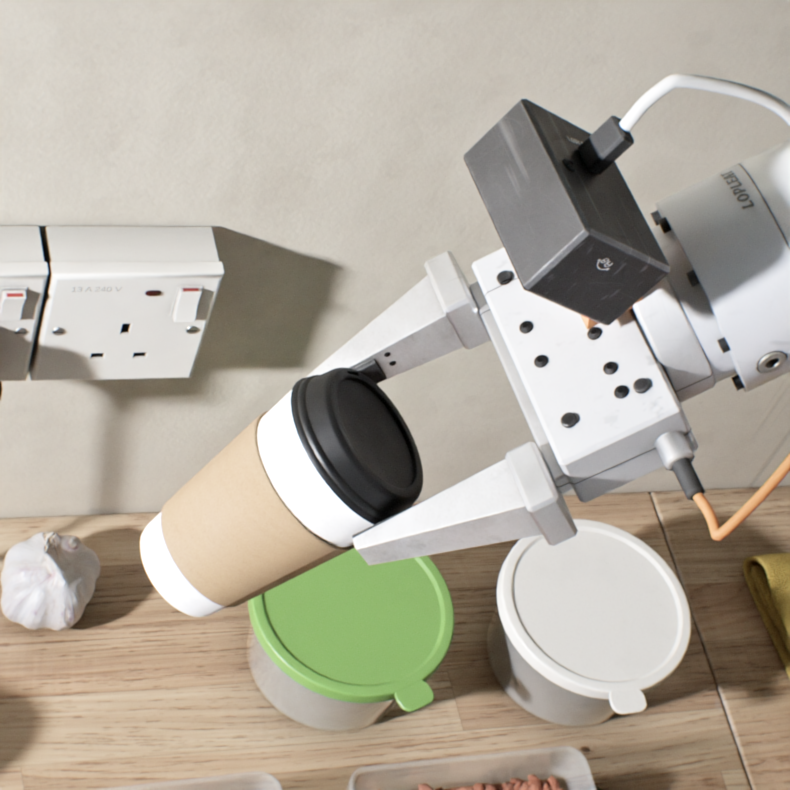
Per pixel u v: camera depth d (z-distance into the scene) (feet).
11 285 3.144
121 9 2.876
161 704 3.725
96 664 3.738
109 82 2.992
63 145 3.082
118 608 3.824
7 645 3.711
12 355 3.292
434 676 3.923
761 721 4.067
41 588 3.650
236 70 3.032
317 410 2.406
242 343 3.607
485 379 3.878
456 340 2.573
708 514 2.302
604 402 2.364
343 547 2.481
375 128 3.212
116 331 3.302
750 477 4.434
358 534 2.426
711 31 3.196
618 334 2.405
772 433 4.296
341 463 2.386
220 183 3.237
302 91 3.103
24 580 3.659
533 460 2.361
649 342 2.391
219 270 3.249
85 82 2.981
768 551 4.344
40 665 3.705
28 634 3.737
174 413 3.739
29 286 3.156
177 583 2.523
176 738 3.690
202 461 3.893
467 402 3.930
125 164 3.149
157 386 3.657
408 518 2.405
